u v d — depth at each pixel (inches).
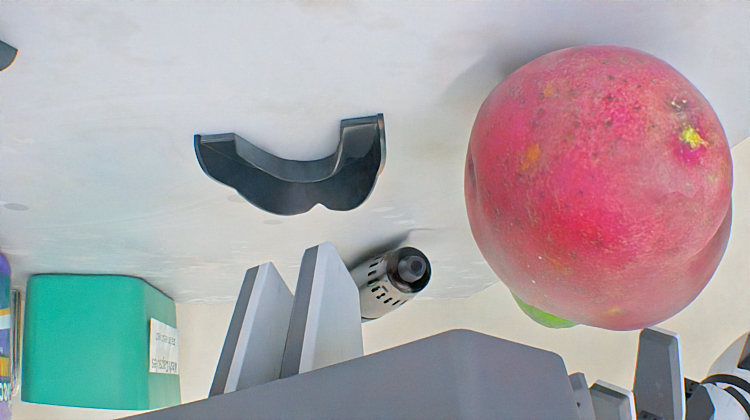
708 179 4.41
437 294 24.04
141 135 7.82
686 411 11.97
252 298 6.27
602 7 5.33
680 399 11.23
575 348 27.57
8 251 14.28
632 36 5.82
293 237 13.74
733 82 6.73
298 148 8.59
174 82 6.48
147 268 16.79
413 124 7.95
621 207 4.52
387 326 26.98
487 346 4.03
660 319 5.66
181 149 8.38
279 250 15.01
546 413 3.72
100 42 5.53
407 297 14.09
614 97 4.56
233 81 6.57
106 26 5.28
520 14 5.49
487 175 5.56
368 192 8.64
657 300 5.21
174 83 6.51
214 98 6.94
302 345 5.27
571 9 5.39
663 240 4.59
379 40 5.91
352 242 14.46
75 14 5.01
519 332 27.50
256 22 5.48
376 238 14.16
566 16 5.51
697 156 4.43
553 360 4.18
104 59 5.85
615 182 4.50
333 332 5.77
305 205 9.25
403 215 12.30
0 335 13.59
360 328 6.67
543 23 5.64
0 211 10.80
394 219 12.57
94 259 15.43
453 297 25.20
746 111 7.57
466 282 21.36
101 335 16.87
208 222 12.22
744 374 17.64
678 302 5.39
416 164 9.43
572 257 5.02
